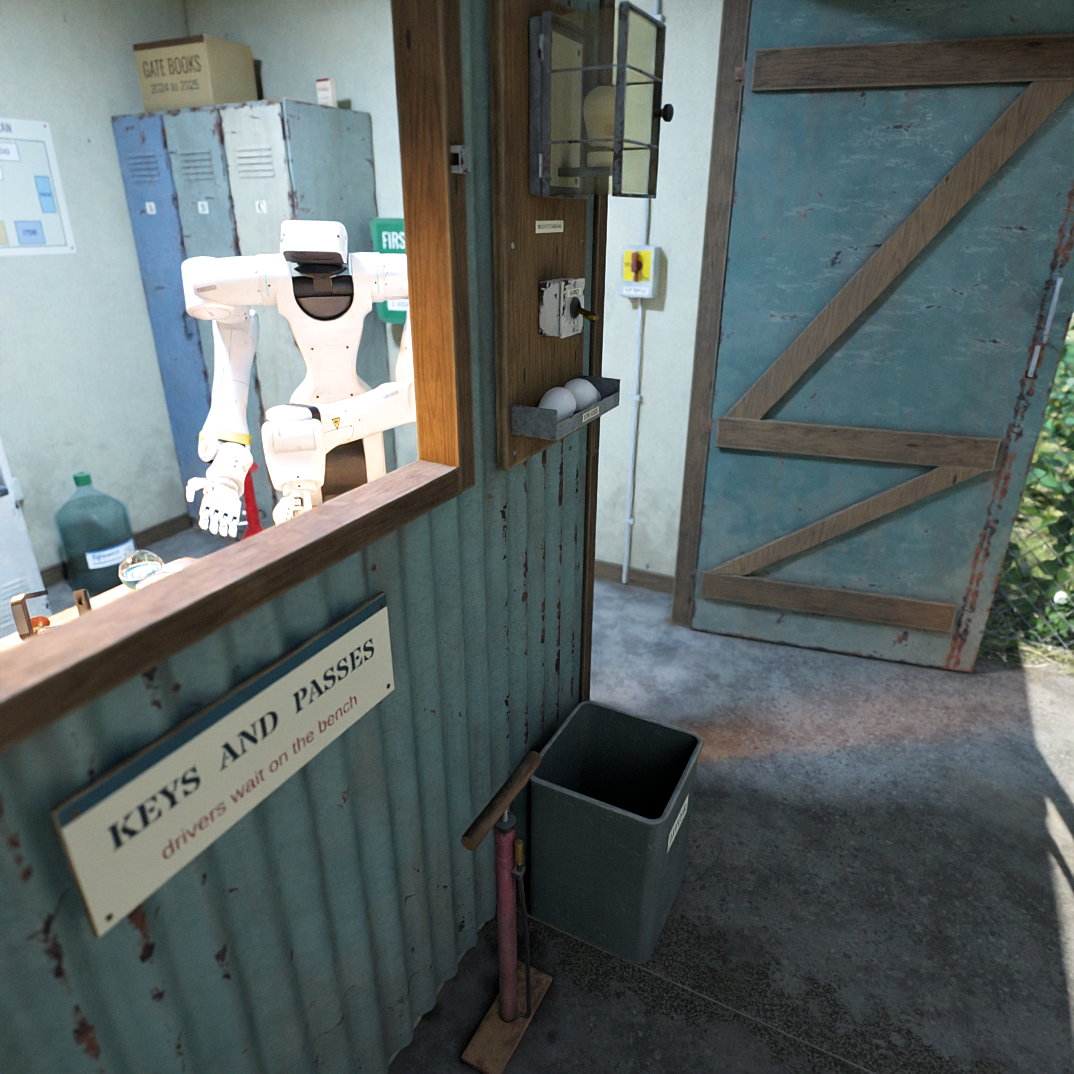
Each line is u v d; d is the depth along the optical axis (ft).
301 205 8.678
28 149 8.796
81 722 2.134
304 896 3.263
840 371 7.333
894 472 7.542
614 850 4.681
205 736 2.514
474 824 3.676
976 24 5.990
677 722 7.374
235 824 2.799
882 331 7.080
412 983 4.417
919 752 6.954
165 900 2.602
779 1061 4.399
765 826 6.116
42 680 1.992
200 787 2.536
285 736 2.875
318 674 2.982
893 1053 4.436
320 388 5.326
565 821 4.796
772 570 8.353
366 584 3.252
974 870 5.690
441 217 3.229
